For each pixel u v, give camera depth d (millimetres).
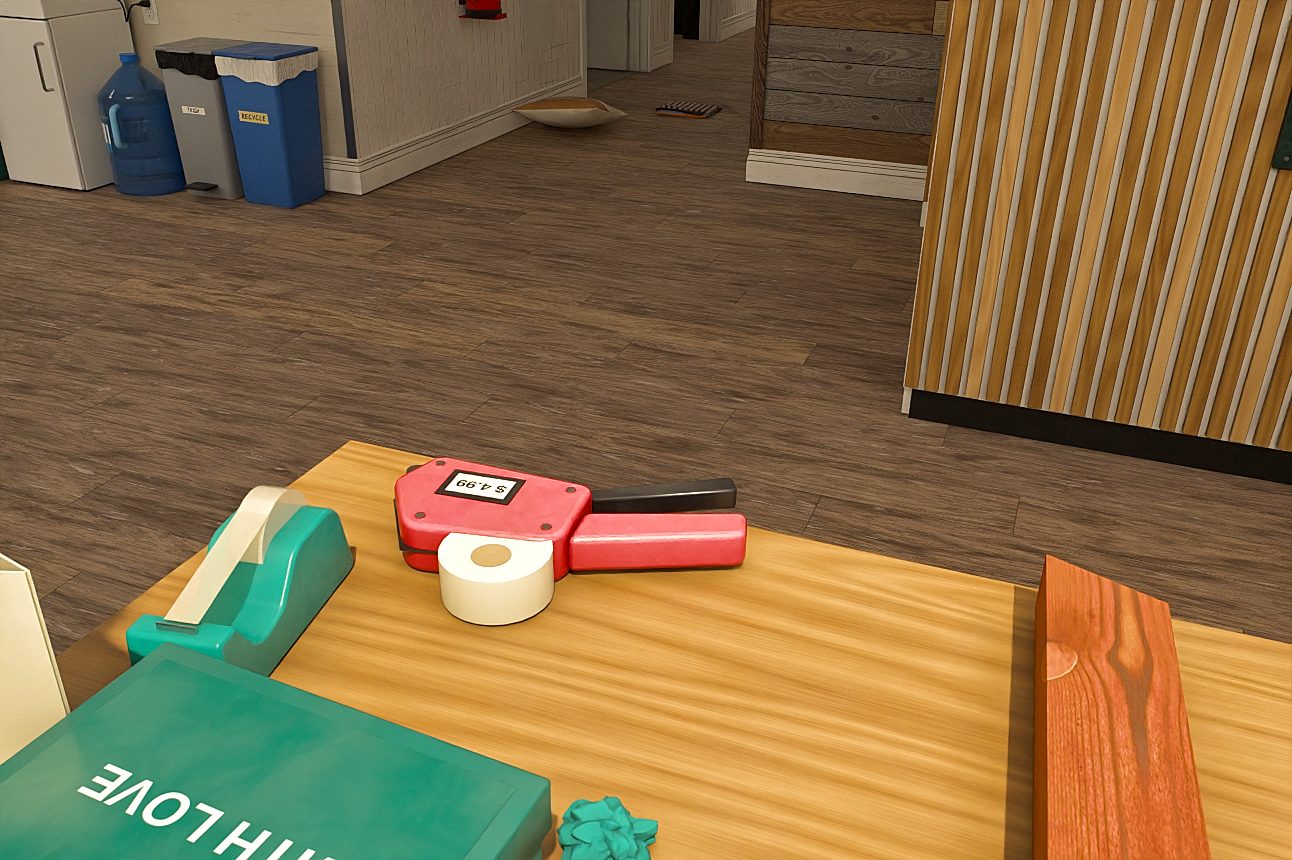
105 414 2545
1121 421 2374
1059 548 2104
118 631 636
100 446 2409
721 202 4179
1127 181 2171
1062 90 2164
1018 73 2162
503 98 5095
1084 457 2427
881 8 3997
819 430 2524
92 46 4087
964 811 525
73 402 2598
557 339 2976
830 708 587
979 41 2162
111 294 3230
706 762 551
